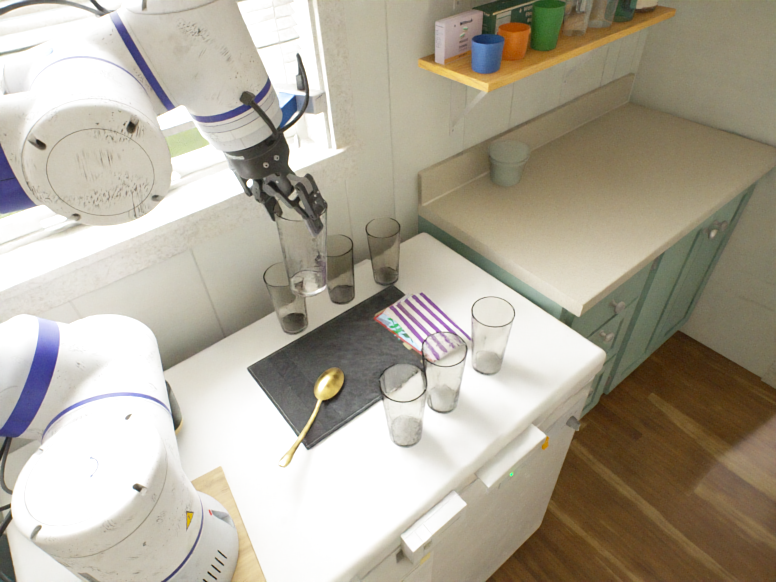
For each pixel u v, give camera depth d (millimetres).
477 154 1458
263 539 788
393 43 1106
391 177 1312
